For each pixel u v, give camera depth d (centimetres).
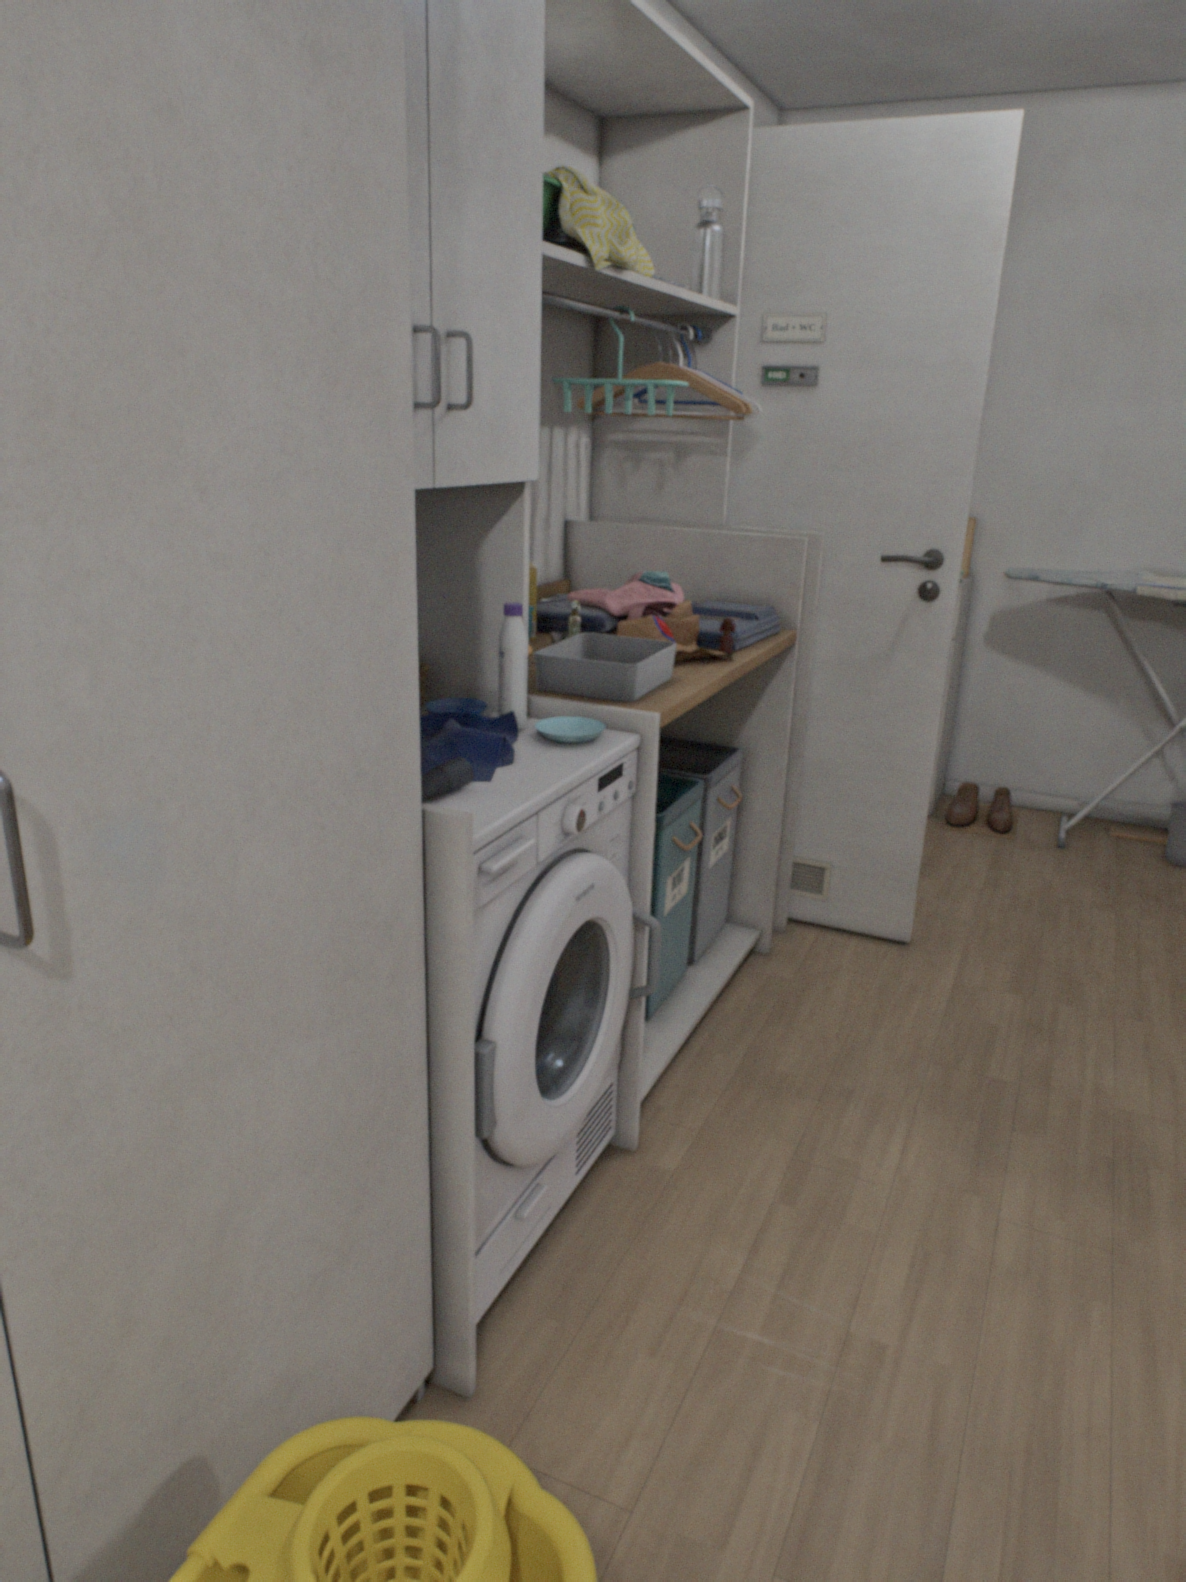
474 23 147.6
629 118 264.9
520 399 174.8
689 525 287.3
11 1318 86.2
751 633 246.3
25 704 78.5
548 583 280.1
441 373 153.6
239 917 103.3
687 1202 201.4
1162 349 362.1
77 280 76.9
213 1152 105.3
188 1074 100.4
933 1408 160.8
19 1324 87.1
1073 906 333.6
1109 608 390.3
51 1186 87.8
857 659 287.1
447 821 131.9
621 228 205.4
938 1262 189.1
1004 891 342.6
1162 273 356.2
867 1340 172.4
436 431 154.8
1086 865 365.7
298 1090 116.4
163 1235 100.8
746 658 234.1
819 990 278.6
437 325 150.9
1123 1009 274.7
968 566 397.2
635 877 197.1
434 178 145.0
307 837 110.8
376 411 110.0
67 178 74.9
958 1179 210.2
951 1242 193.8
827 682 292.0
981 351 255.2
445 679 201.7
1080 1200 205.6
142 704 88.4
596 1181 206.0
